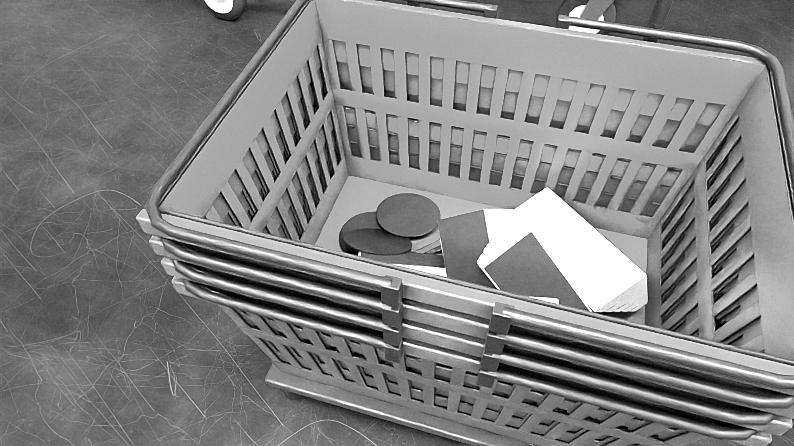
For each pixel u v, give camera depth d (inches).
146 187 36.37
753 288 16.72
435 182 27.67
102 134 39.55
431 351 16.82
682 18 47.86
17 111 41.18
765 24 47.17
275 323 20.68
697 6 48.99
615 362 13.88
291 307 17.75
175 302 31.00
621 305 22.00
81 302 31.06
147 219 15.94
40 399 27.66
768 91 19.22
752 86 20.51
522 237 19.67
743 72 20.34
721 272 18.60
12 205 35.52
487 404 21.94
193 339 29.60
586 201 25.89
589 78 22.10
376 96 25.42
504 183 26.54
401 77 24.46
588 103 22.93
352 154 28.56
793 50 44.87
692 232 21.73
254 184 20.73
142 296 31.27
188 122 40.24
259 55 20.20
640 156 23.64
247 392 27.77
